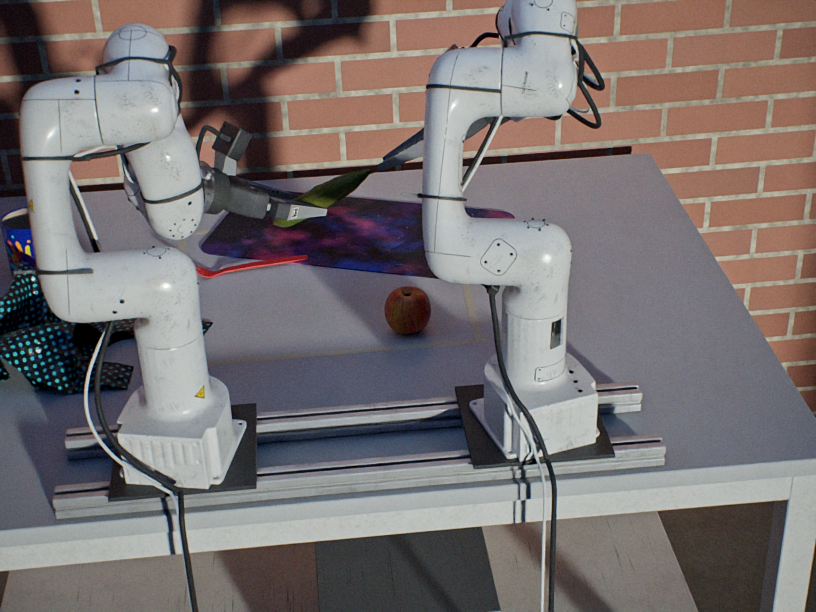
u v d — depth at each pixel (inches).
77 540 64.63
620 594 95.69
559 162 97.62
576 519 102.80
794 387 72.30
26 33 90.81
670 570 97.70
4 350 73.00
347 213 91.34
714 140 101.12
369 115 96.74
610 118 99.14
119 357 76.65
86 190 97.18
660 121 99.76
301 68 94.31
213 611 95.30
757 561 112.16
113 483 64.39
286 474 64.99
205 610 95.42
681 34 96.41
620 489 66.60
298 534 66.40
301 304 81.22
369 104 96.30
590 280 82.77
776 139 101.71
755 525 116.05
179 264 60.58
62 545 65.16
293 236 88.66
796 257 107.41
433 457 65.86
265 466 67.55
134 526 64.54
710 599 108.45
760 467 66.81
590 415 65.15
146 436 62.64
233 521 65.03
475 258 61.74
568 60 61.05
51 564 65.69
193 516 64.61
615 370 74.15
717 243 105.85
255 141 96.74
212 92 94.45
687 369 74.05
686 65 97.69
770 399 71.40
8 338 73.90
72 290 59.59
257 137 96.60
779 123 101.04
